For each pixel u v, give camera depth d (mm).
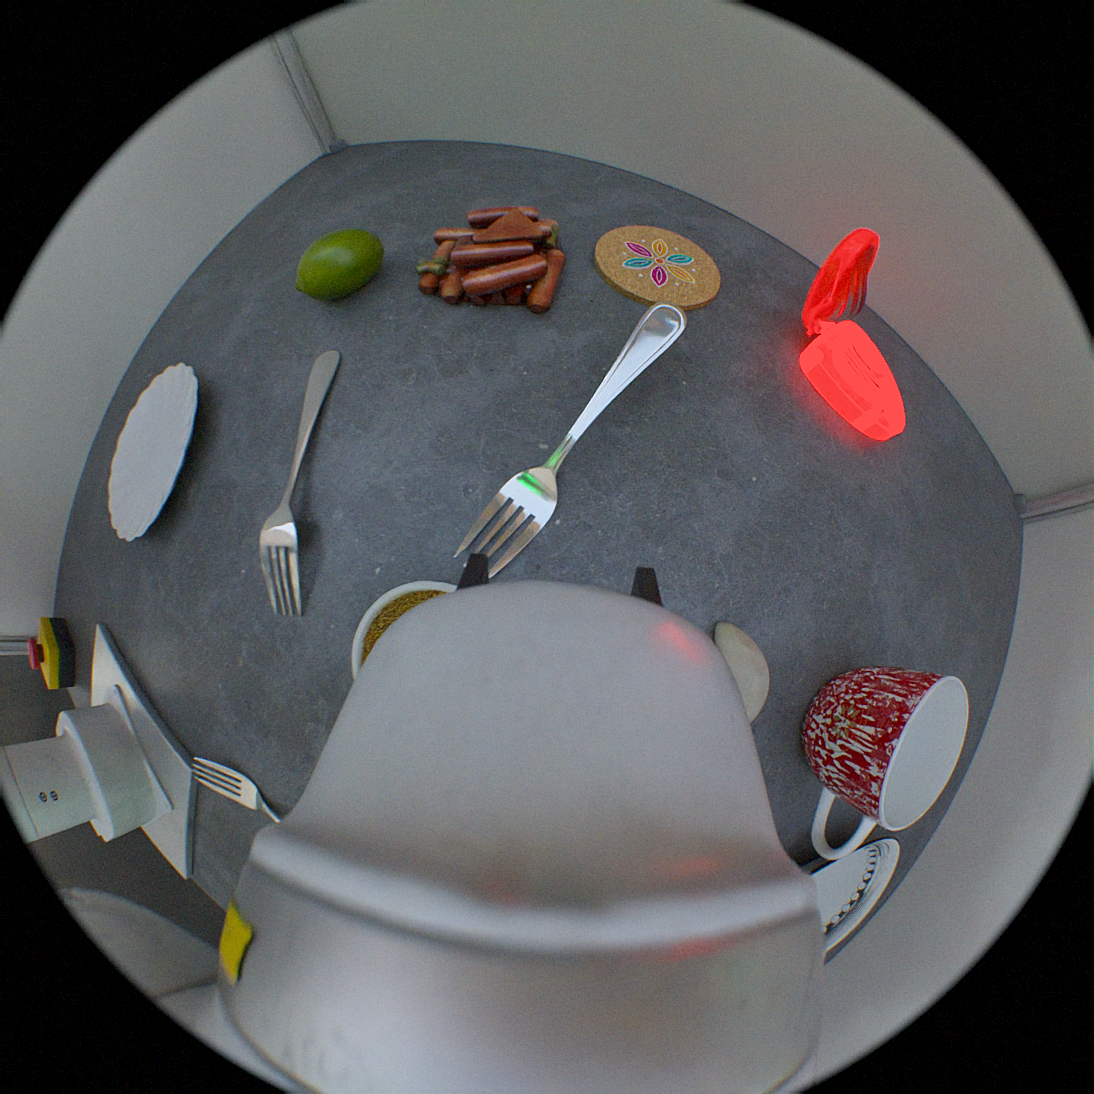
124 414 231
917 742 142
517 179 242
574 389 218
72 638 208
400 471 215
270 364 226
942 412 217
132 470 208
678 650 56
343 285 204
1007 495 209
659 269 220
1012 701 157
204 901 702
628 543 209
